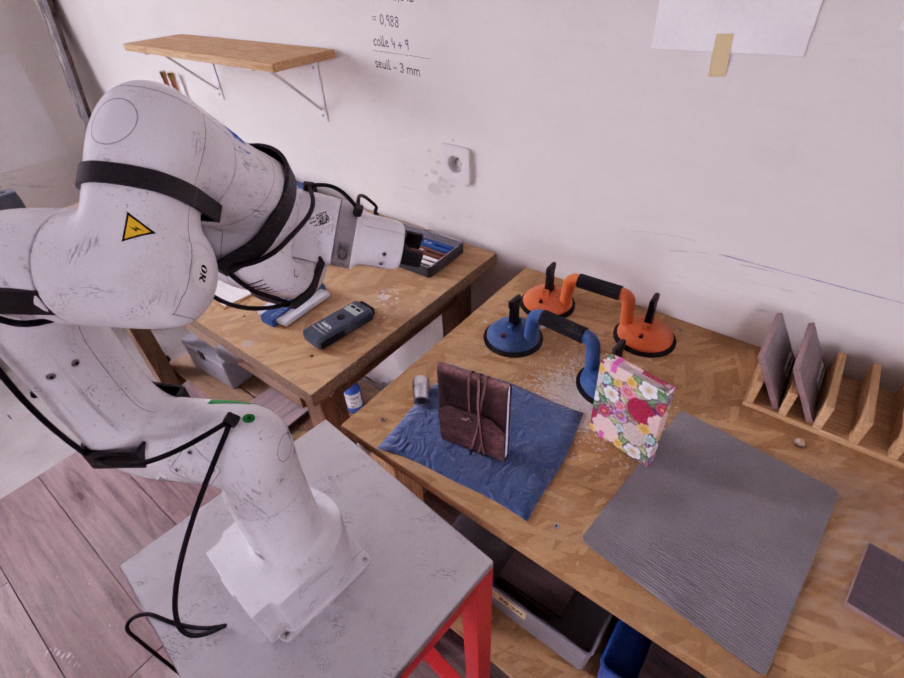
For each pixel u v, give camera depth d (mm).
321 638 556
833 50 648
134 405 442
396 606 580
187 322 333
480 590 628
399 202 1324
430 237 1230
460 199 1185
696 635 555
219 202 366
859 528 644
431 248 1200
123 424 433
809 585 592
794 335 875
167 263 303
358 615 574
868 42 624
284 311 1000
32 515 1650
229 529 582
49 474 1777
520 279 1129
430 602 582
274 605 517
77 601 1428
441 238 1210
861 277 766
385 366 1864
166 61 1658
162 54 1298
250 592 525
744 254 854
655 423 670
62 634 1360
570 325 842
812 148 717
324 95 1280
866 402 733
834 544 629
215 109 1632
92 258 293
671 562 616
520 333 934
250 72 1415
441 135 1117
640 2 750
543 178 1016
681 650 545
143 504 1667
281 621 547
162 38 1438
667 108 805
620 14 775
